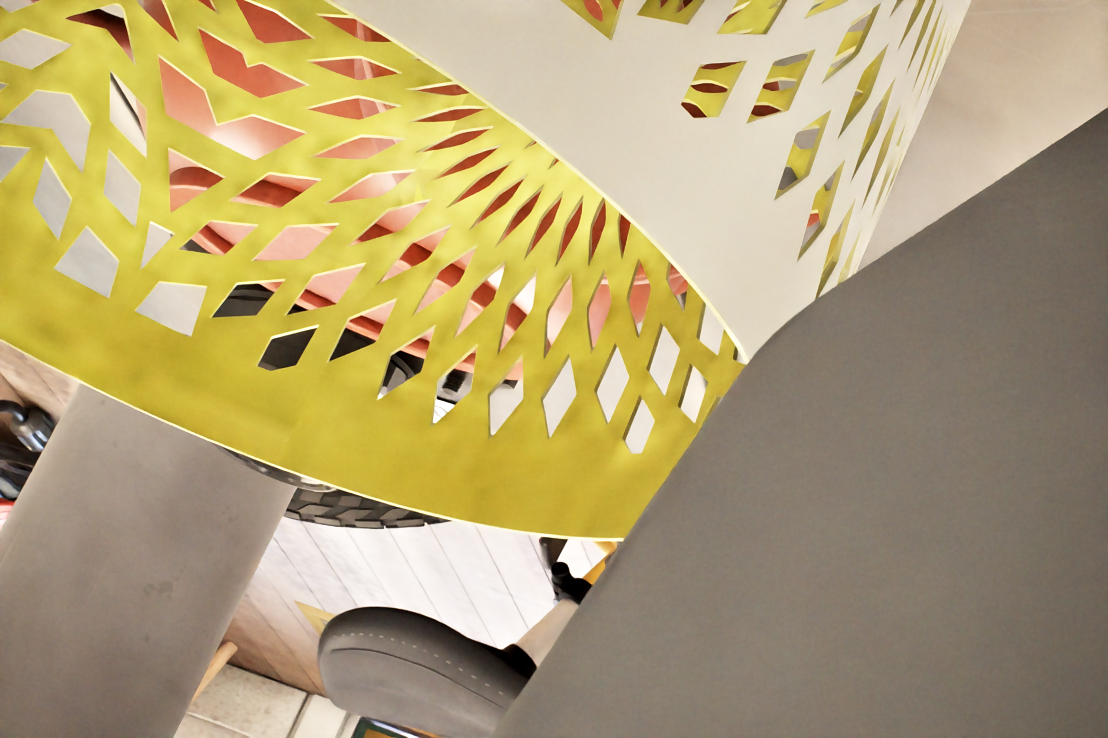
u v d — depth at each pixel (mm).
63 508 800
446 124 259
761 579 63
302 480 493
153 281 251
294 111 259
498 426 528
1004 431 66
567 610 2033
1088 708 56
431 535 3864
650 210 166
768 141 175
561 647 62
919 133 353
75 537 794
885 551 63
